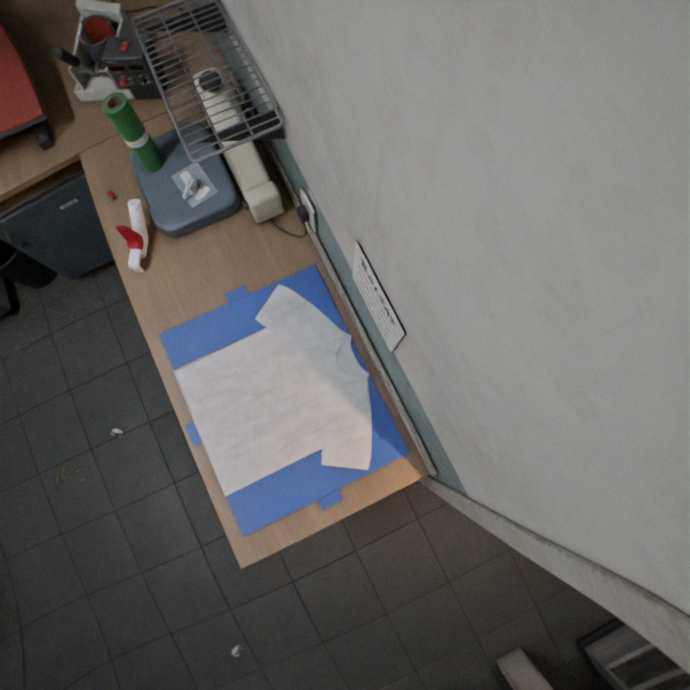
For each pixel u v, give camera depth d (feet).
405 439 3.832
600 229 0.775
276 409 3.839
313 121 2.355
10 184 4.311
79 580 6.132
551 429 1.327
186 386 3.873
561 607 6.103
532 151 0.853
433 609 6.118
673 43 0.509
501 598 6.143
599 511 1.238
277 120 3.108
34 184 4.839
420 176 1.401
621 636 5.829
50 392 6.685
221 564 6.225
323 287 4.075
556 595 6.141
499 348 1.421
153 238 4.185
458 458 2.712
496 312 1.326
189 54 4.619
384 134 1.522
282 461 3.757
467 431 2.236
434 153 1.244
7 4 4.732
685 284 0.637
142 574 6.184
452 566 6.238
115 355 6.807
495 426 1.799
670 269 0.655
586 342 0.970
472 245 1.278
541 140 0.813
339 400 3.856
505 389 1.527
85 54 4.218
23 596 6.078
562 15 0.617
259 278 4.113
